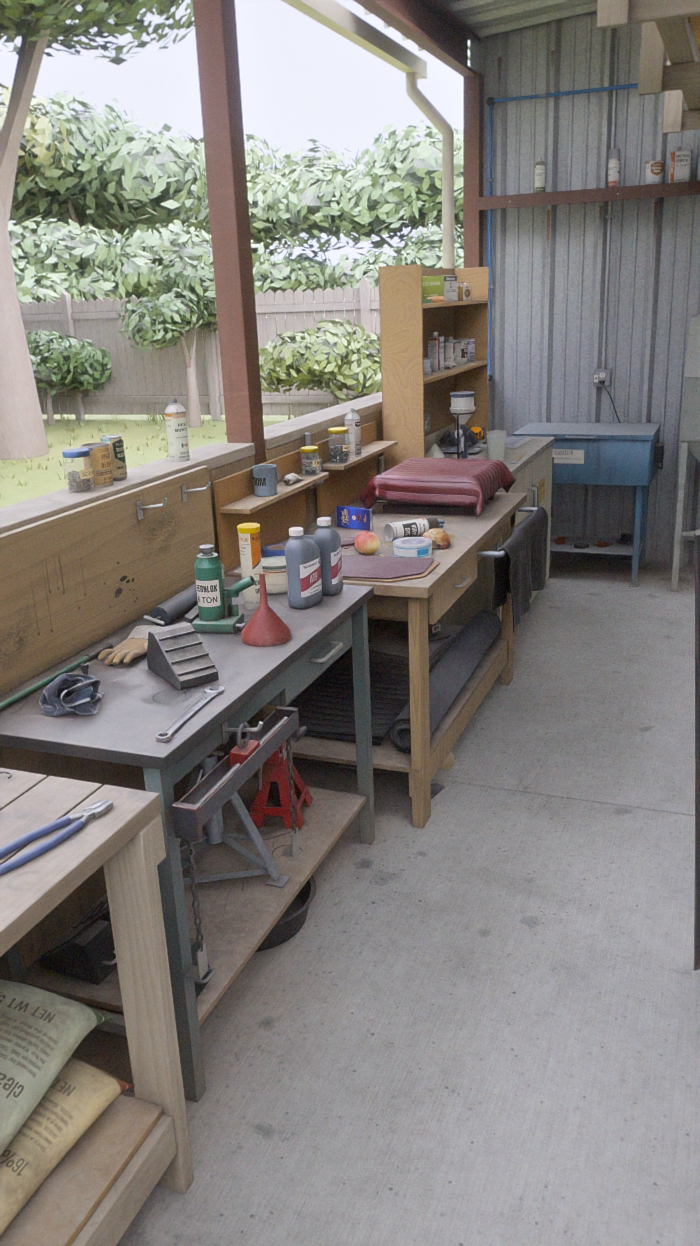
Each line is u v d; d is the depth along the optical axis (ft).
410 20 15.734
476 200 19.034
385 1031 7.843
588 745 12.571
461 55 18.469
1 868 5.000
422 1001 8.157
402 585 9.817
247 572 9.031
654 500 20.349
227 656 7.964
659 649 15.755
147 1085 6.265
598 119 18.520
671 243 18.736
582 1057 7.495
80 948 7.559
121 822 5.479
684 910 9.195
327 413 13.650
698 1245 5.997
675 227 18.616
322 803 10.205
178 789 10.188
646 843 10.320
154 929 5.827
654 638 16.251
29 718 6.921
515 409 20.765
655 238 18.722
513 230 19.674
